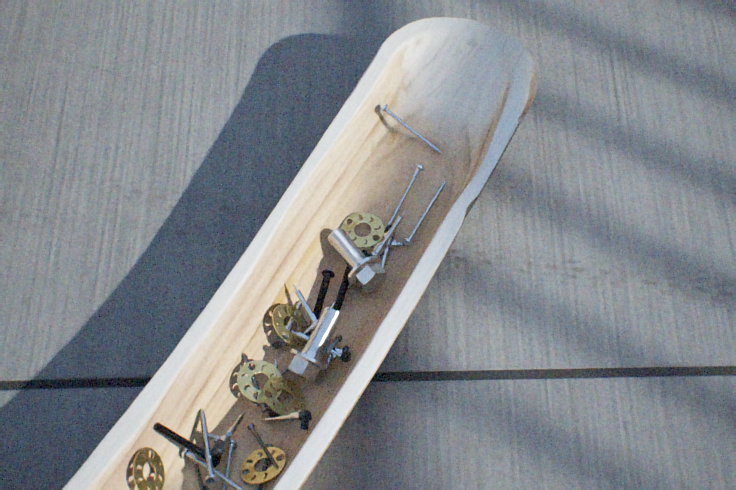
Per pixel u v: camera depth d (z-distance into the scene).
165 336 1.132
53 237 1.198
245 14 1.351
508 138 1.132
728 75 1.275
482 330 1.122
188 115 1.276
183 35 1.338
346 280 1.121
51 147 1.259
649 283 1.142
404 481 1.045
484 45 1.187
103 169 1.241
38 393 1.105
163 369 1.023
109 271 1.174
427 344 1.116
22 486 1.057
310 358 1.057
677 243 1.165
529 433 1.065
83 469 0.966
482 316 1.130
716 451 1.049
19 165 1.248
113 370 1.115
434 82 1.192
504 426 1.069
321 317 1.074
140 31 1.343
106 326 1.141
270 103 1.280
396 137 1.189
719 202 1.189
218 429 1.055
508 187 1.209
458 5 1.346
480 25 1.195
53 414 1.093
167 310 1.147
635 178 1.209
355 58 1.310
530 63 1.169
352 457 1.059
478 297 1.141
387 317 1.046
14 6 1.371
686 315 1.122
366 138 1.176
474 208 1.197
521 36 1.317
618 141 1.235
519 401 1.082
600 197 1.198
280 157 1.241
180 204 1.214
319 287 1.132
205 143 1.255
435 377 1.099
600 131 1.242
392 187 1.174
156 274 1.170
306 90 1.288
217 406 1.058
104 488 0.969
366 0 1.355
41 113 1.285
